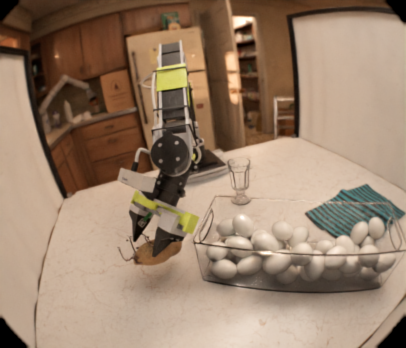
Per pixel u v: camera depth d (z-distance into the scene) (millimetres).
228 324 319
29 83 579
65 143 1784
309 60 831
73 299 373
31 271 397
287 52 3107
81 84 2108
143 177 332
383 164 616
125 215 665
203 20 2450
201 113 2342
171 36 1900
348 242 340
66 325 302
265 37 2895
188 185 789
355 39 544
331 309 292
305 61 860
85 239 570
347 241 341
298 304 327
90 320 327
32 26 1530
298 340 256
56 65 1923
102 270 461
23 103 555
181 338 300
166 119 468
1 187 376
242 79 4350
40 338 242
